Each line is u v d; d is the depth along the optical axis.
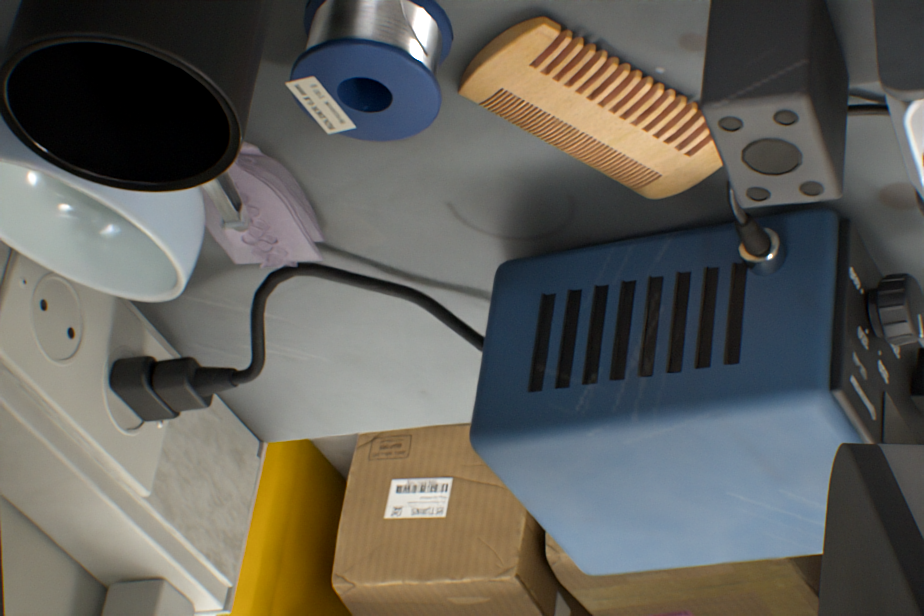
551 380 0.857
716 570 2.431
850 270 0.830
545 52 0.797
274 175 0.876
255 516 2.599
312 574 2.633
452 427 2.593
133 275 0.892
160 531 0.984
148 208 0.819
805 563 2.441
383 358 0.997
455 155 0.864
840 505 0.115
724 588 2.467
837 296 0.824
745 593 2.471
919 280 0.891
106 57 0.759
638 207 0.876
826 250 0.833
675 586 2.476
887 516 0.105
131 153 0.745
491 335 0.884
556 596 2.564
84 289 0.939
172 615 1.005
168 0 0.688
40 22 0.686
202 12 0.693
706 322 0.838
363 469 2.601
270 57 0.829
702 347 0.832
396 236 0.915
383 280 0.934
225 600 1.029
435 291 0.946
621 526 0.896
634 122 0.819
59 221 0.900
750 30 0.727
